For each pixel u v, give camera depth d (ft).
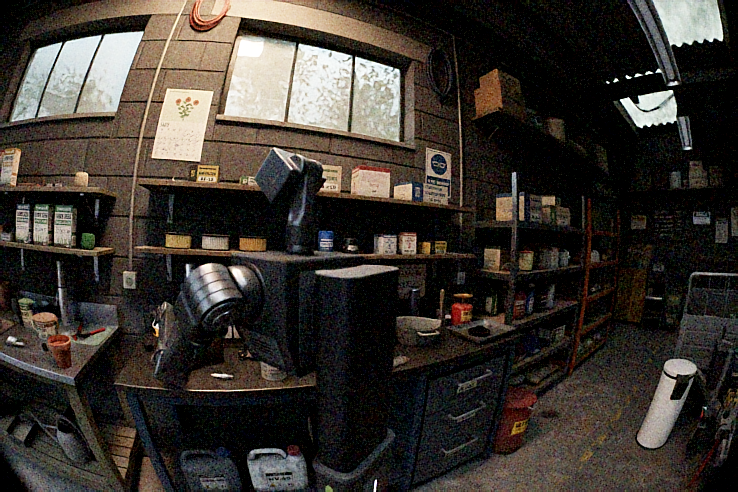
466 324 5.029
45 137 2.756
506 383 4.511
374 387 1.780
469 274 6.757
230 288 1.521
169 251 3.438
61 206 2.630
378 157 5.778
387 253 4.982
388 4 5.922
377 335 1.787
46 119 2.685
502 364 4.447
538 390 6.497
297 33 5.240
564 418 5.280
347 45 5.765
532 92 8.455
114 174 3.614
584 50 7.081
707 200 7.686
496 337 4.379
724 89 3.687
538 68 8.842
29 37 1.815
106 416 3.178
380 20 5.816
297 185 2.092
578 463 3.441
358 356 1.596
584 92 9.062
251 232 4.733
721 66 2.601
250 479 3.101
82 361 2.105
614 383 6.172
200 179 3.664
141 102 3.770
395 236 5.058
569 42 7.103
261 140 4.781
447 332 4.877
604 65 7.552
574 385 6.844
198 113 4.250
